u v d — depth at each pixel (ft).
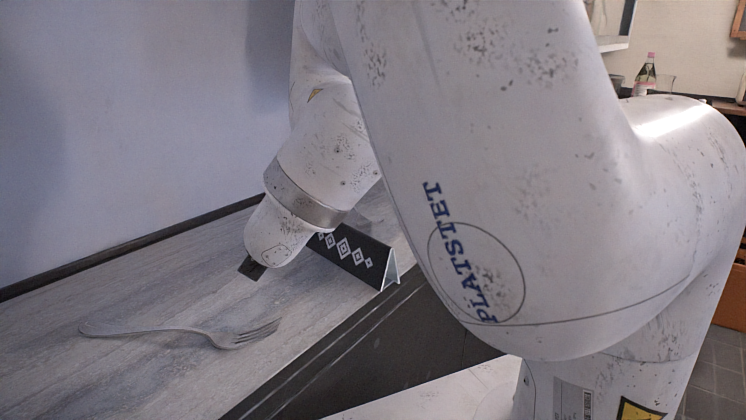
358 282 1.819
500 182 0.375
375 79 0.442
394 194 0.483
